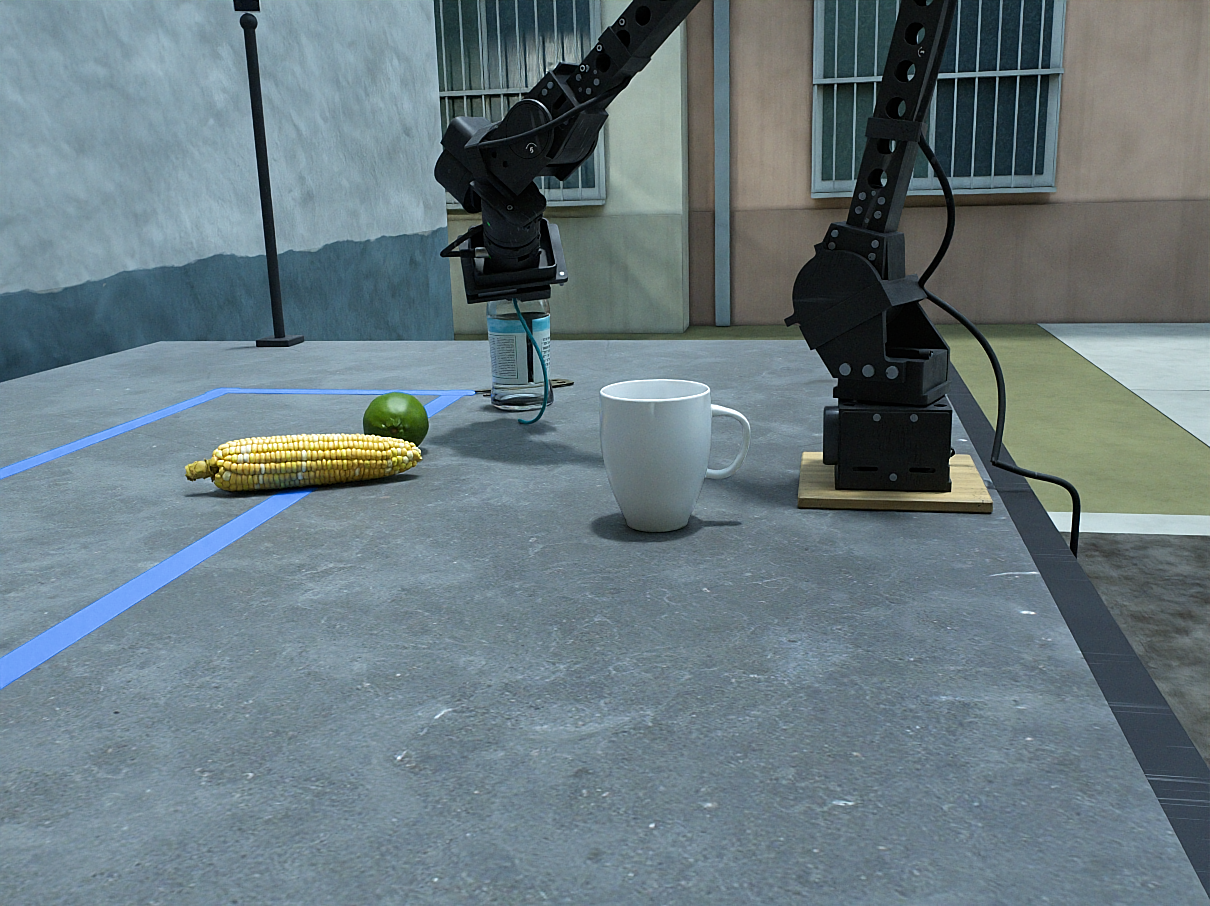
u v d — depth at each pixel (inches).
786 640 24.98
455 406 52.13
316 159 107.38
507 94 299.77
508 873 16.89
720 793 18.89
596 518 34.35
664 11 36.78
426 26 136.43
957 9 288.33
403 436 41.94
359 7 116.65
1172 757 19.79
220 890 16.68
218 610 27.80
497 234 42.37
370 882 16.77
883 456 34.53
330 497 37.57
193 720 22.07
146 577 30.31
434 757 20.37
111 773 20.14
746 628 25.71
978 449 41.74
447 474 40.06
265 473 37.93
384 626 26.48
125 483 40.20
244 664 24.60
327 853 17.53
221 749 20.89
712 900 16.11
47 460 44.01
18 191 67.49
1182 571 117.56
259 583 29.61
